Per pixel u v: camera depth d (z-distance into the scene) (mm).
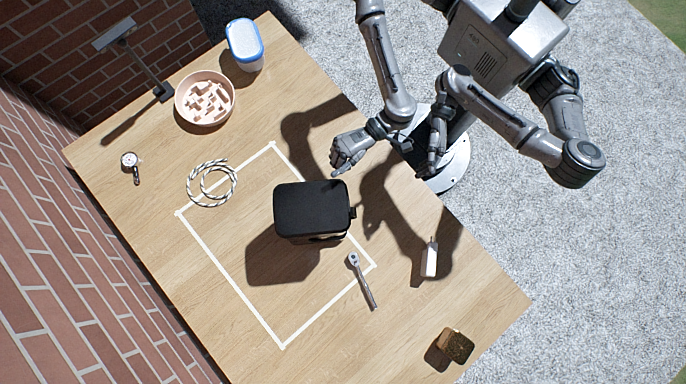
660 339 1895
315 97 1285
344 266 1164
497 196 2024
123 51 1609
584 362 1854
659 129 2156
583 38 2269
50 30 1329
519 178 2052
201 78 1267
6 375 544
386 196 1219
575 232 1999
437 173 1988
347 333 1121
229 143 1236
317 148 1245
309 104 1279
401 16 2246
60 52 1420
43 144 1233
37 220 893
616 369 1854
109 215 1167
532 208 2018
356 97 2116
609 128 2143
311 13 2223
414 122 1946
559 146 794
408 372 1105
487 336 1137
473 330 1139
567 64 2224
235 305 1125
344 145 889
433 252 1108
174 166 1210
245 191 1202
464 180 2036
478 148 2080
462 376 1815
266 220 1185
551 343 1868
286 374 1089
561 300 1917
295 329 1117
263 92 1281
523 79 983
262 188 1207
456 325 1140
